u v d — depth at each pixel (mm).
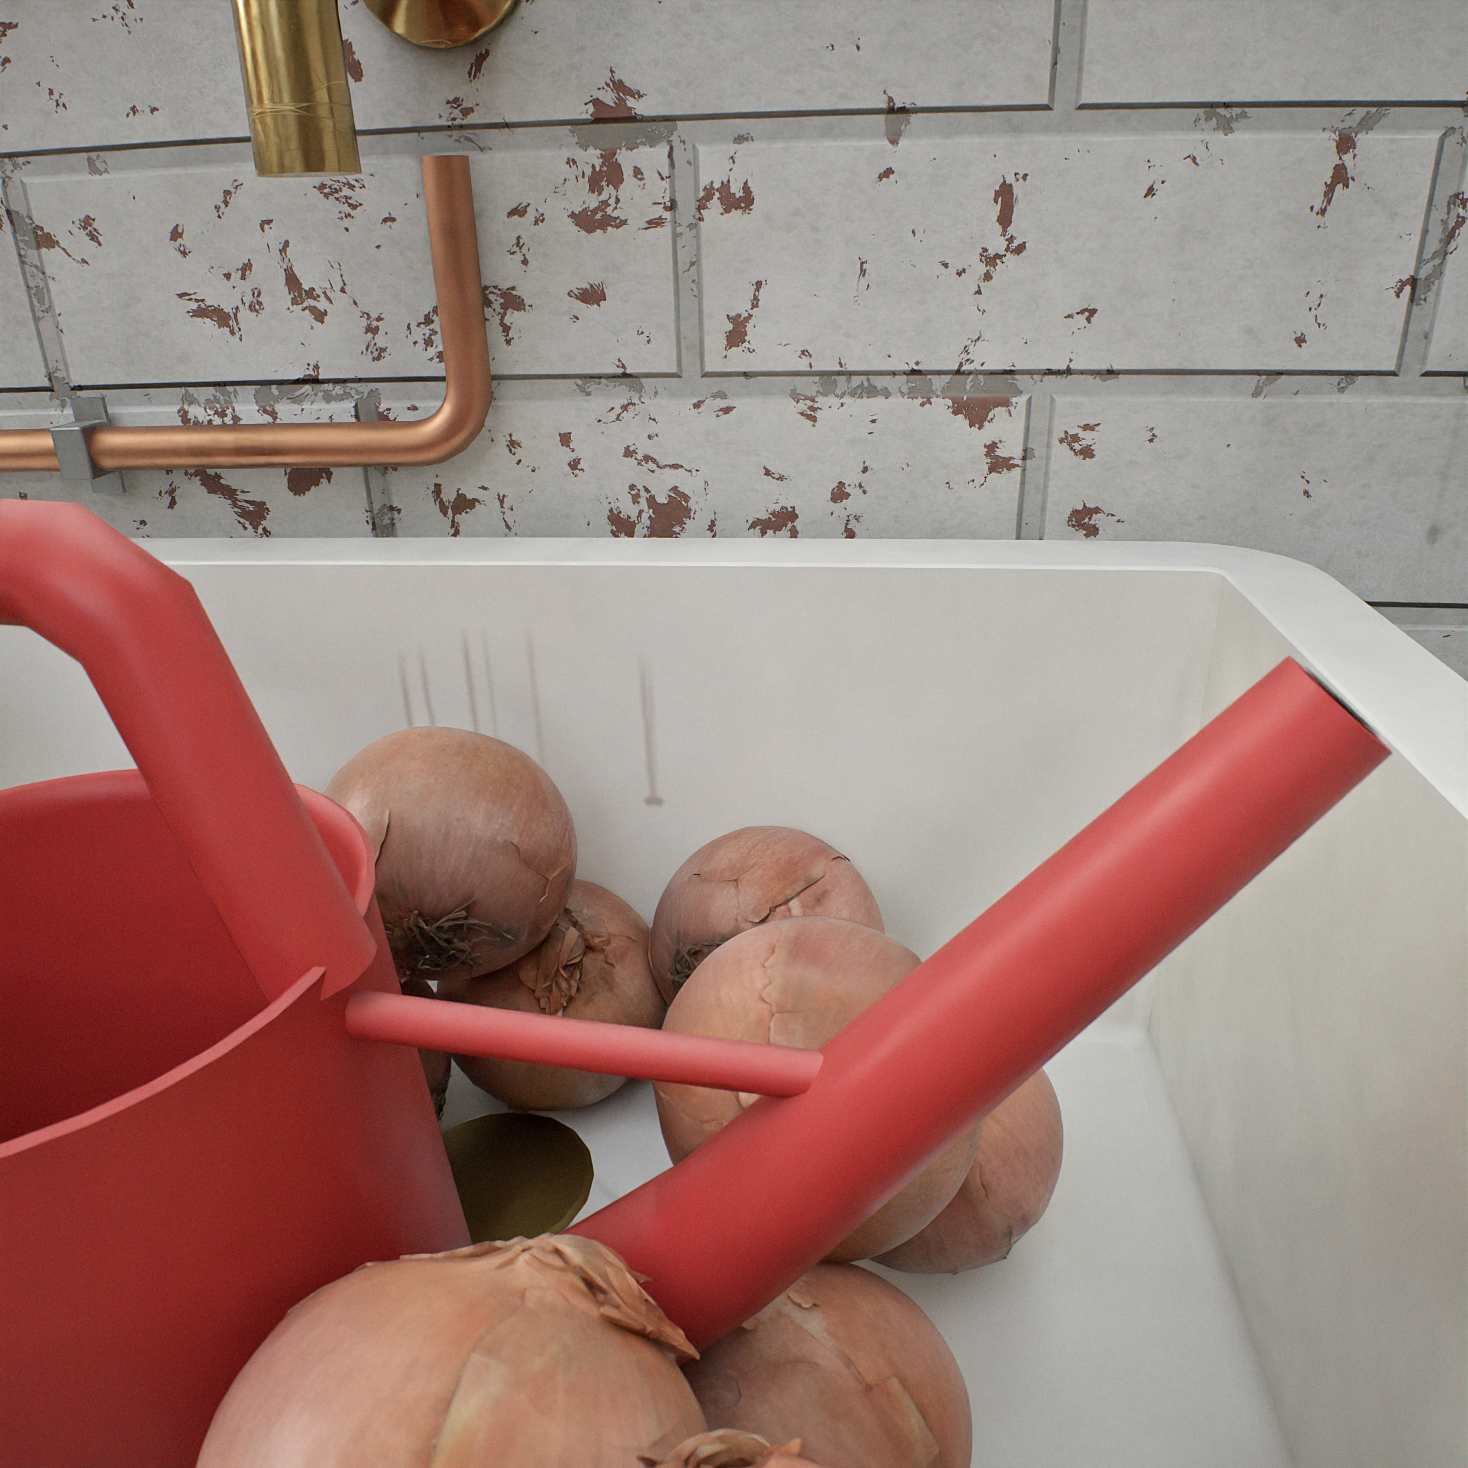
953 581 331
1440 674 244
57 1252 146
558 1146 349
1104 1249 310
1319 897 247
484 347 349
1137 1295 296
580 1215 326
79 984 251
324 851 175
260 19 226
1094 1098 364
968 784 359
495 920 297
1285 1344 256
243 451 366
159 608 152
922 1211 227
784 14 317
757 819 372
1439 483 351
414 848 286
